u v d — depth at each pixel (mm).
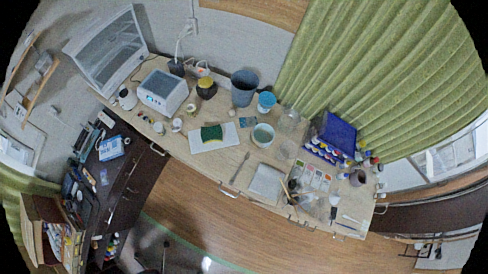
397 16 152
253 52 614
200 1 426
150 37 740
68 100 526
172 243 1096
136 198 970
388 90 365
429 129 326
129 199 828
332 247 1221
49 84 311
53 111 409
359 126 593
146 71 719
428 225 503
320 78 542
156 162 1095
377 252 1200
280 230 1250
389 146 555
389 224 1004
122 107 599
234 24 513
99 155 659
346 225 573
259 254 1157
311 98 613
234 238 1187
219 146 626
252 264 1118
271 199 579
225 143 633
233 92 615
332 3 267
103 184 648
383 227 1065
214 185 1320
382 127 526
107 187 649
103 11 392
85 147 659
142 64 735
